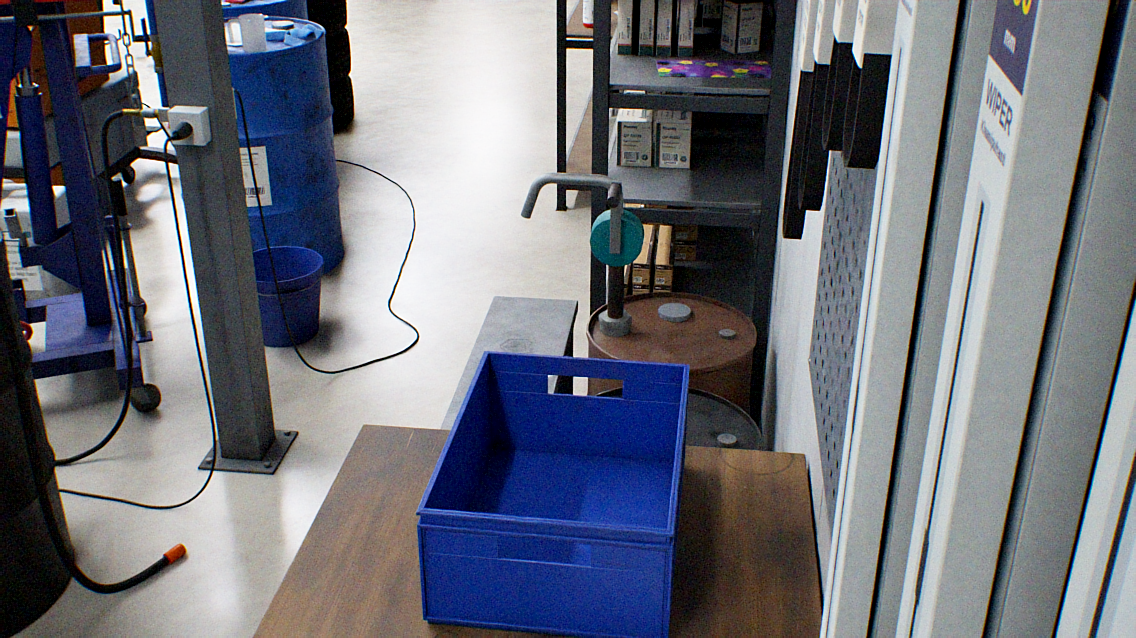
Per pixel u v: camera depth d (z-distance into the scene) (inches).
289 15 190.58
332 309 168.19
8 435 103.17
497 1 352.42
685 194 114.41
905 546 30.52
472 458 65.52
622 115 121.25
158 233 192.80
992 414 17.99
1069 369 17.52
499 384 69.12
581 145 216.16
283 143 166.02
